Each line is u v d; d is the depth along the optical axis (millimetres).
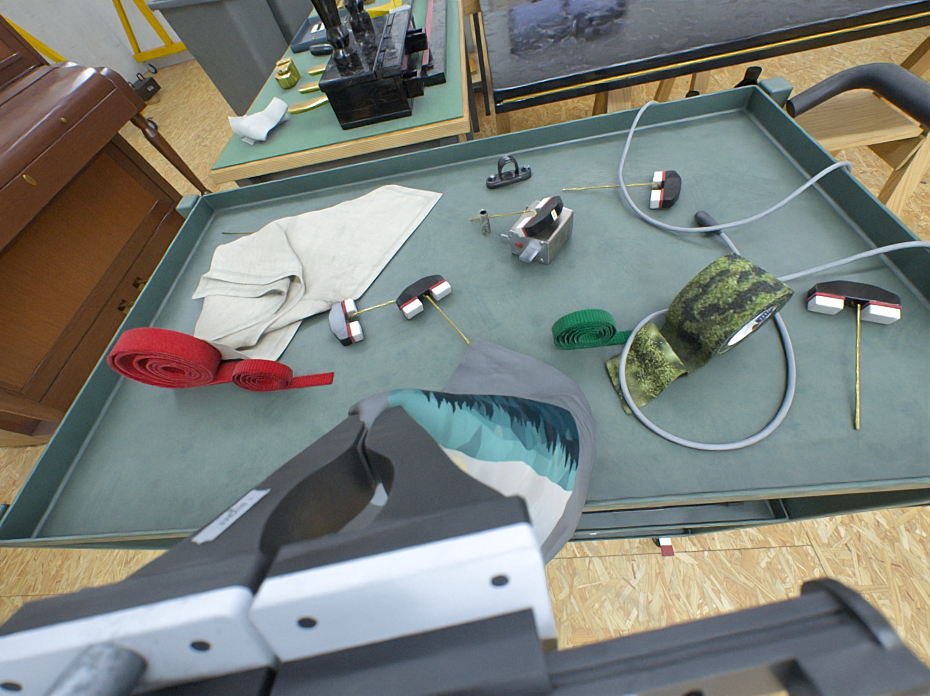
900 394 231
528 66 725
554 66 705
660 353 247
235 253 421
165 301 417
